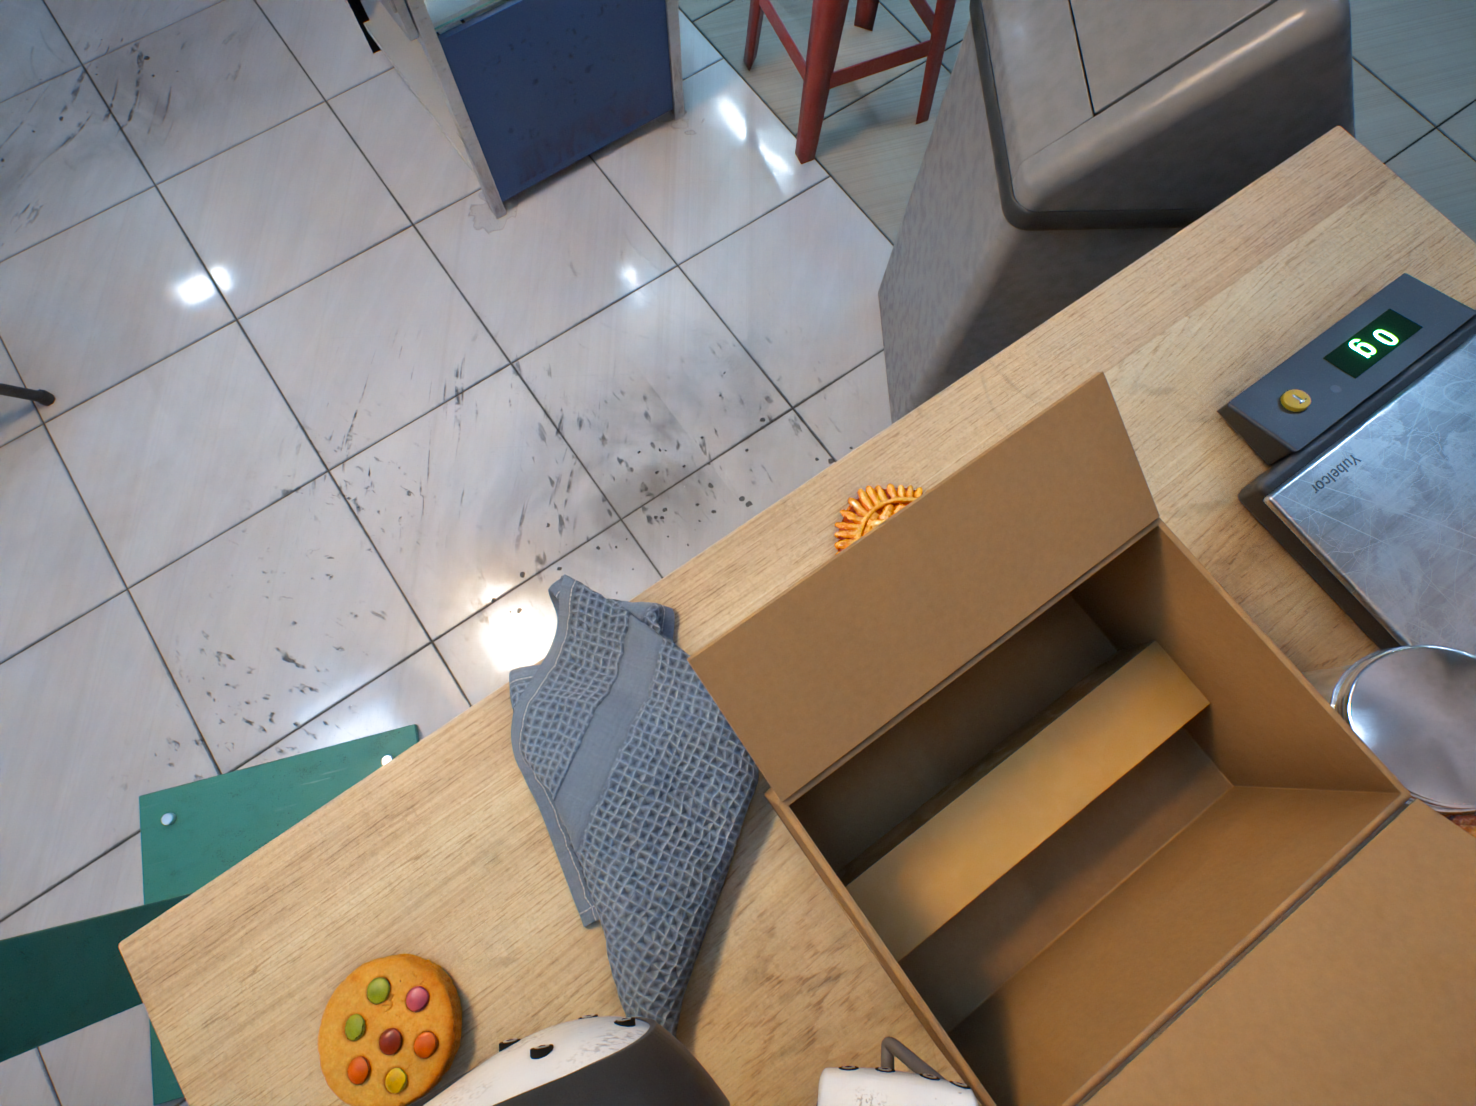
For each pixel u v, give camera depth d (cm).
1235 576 53.1
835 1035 44.8
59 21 169.2
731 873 47.3
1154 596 44.3
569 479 139.9
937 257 111.0
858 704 36.3
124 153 159.3
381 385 144.9
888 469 55.0
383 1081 42.4
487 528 137.1
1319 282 60.0
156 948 45.7
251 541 135.8
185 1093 43.6
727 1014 45.1
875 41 170.5
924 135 163.2
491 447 141.5
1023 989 43.4
